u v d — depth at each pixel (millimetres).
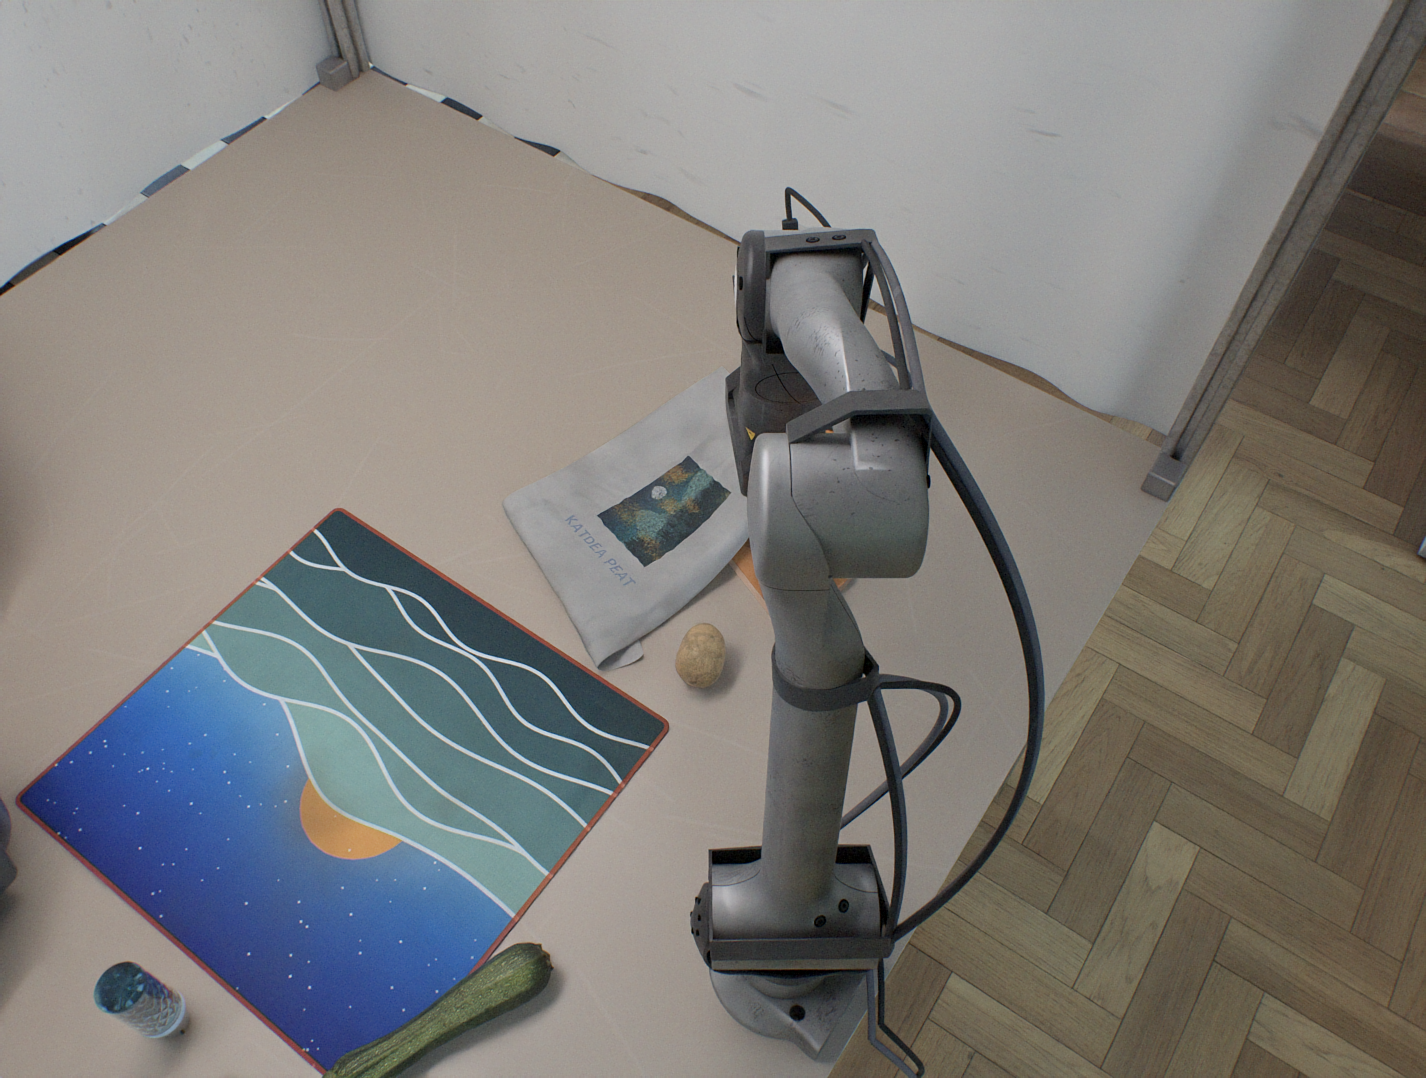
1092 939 1580
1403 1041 1508
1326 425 2105
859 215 1168
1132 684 1802
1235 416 2116
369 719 951
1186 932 1586
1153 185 952
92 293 1233
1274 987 1546
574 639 998
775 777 642
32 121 1178
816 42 1053
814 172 1160
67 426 1129
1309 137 860
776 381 752
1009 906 1604
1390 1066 1491
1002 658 991
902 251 1162
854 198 1156
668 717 957
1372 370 2183
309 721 950
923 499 496
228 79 1345
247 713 953
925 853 893
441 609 1011
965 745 945
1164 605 1885
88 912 862
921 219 1118
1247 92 856
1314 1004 1534
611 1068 804
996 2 921
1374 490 2022
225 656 983
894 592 1028
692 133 1223
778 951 725
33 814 903
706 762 934
